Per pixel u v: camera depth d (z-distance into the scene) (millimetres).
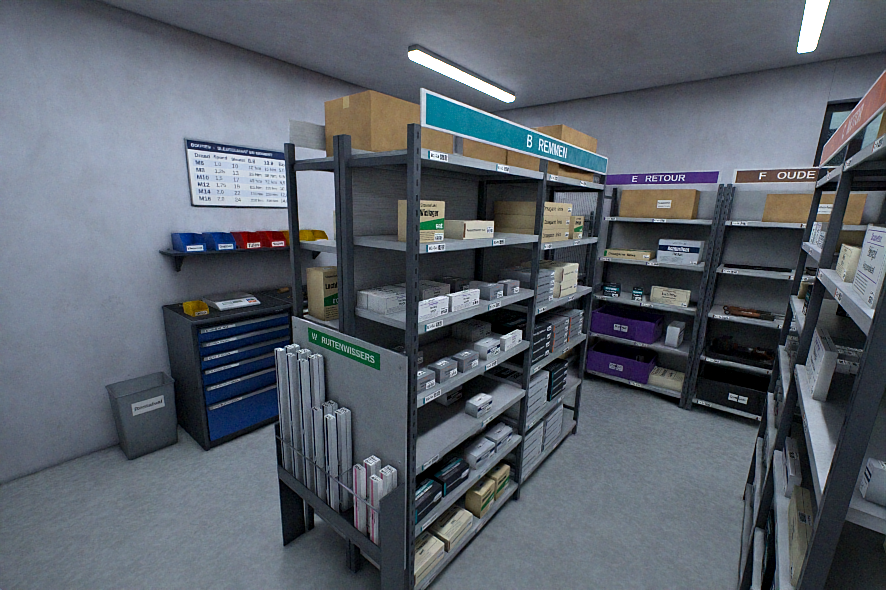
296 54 3230
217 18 2637
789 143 3258
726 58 3064
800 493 1187
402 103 1761
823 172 2052
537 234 2083
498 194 2449
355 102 1693
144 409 2727
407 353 1437
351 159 1490
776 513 1241
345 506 1750
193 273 3118
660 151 3853
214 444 2904
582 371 3064
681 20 2487
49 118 2372
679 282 3916
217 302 2919
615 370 4026
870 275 850
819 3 2096
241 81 3162
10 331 2391
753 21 2474
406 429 1490
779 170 2987
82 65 2445
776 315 3315
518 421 2428
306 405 1721
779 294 3442
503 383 2357
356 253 1660
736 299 3642
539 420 2677
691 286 3855
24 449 2524
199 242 2993
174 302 3048
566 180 2242
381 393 1546
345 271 1599
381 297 1559
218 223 3201
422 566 1759
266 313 3036
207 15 2598
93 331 2696
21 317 2417
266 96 3331
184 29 2817
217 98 3050
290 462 1939
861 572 1034
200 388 2748
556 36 2763
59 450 2659
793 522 1120
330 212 4005
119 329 2807
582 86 3843
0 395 2402
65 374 2620
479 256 2341
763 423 2380
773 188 3365
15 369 2434
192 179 2995
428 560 1791
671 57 3075
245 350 2904
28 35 2255
